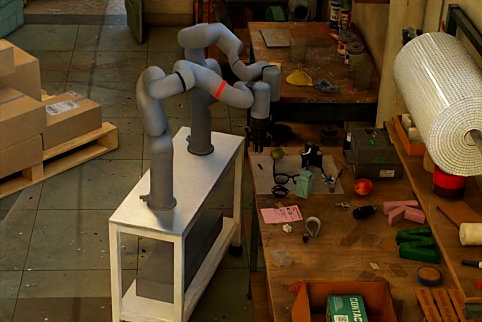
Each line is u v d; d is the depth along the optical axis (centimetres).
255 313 411.5
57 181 534.9
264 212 364.7
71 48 706.6
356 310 299.0
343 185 385.3
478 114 271.6
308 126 559.7
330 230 355.4
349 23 510.0
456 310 309.9
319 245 346.3
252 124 376.0
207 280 423.7
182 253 375.9
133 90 645.7
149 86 352.5
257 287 428.1
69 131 545.0
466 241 282.1
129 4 723.8
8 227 491.9
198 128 422.3
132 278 457.0
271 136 377.2
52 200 516.9
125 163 556.2
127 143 578.1
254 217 423.5
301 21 557.1
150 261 415.0
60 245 479.3
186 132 446.8
